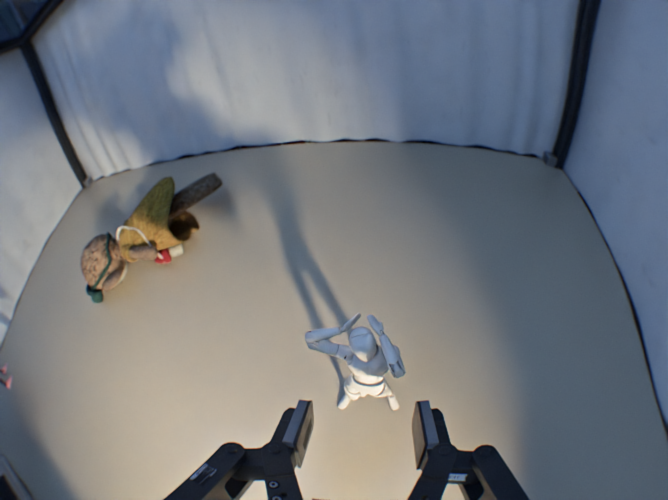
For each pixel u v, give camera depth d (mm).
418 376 245
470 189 413
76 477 134
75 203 596
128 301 338
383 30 351
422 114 479
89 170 634
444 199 403
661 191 136
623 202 237
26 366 240
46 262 437
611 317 214
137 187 550
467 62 365
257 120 521
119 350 285
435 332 273
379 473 185
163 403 241
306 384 254
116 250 333
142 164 618
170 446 205
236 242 389
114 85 426
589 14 143
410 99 456
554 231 335
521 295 281
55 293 363
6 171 296
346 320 297
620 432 106
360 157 495
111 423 211
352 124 517
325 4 327
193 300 332
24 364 242
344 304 310
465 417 207
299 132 549
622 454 87
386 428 216
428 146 506
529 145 466
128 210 493
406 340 273
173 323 311
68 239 476
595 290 252
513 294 284
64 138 498
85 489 127
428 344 266
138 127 532
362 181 447
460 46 344
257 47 399
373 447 204
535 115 405
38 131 387
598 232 317
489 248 334
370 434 214
